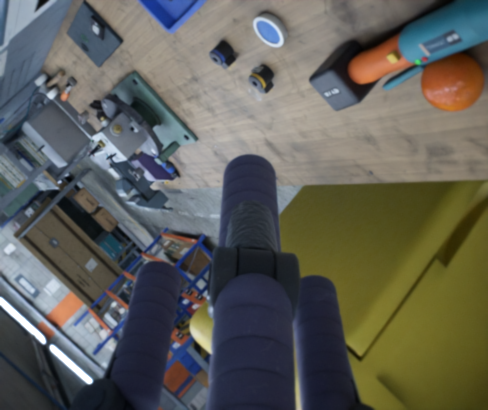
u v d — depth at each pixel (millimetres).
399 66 729
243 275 100
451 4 617
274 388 82
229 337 90
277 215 132
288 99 1115
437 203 1190
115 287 9546
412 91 830
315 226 1610
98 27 1492
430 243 1147
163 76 1489
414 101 844
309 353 147
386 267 1154
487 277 1199
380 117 938
